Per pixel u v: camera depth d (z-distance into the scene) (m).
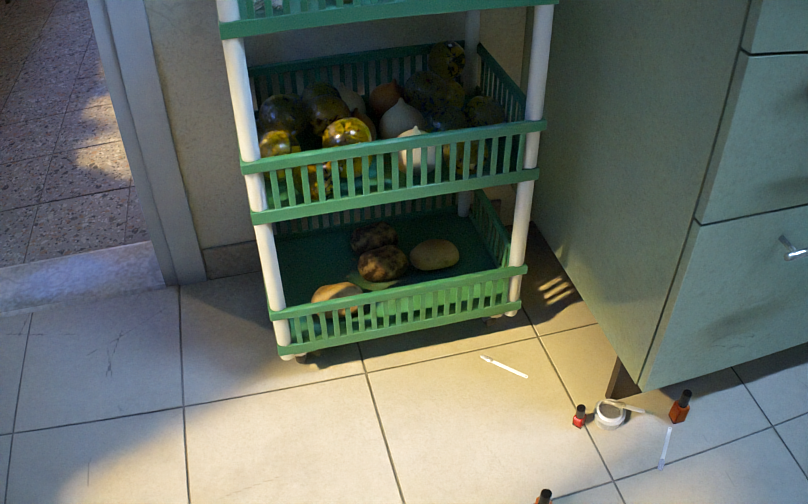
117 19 1.019
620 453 1.084
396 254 1.259
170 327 1.310
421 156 0.961
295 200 0.953
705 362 1.037
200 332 1.301
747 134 0.741
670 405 1.154
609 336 1.123
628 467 1.063
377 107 1.127
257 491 1.040
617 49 0.933
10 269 1.435
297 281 1.276
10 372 1.212
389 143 0.930
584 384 1.197
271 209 0.954
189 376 1.217
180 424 1.136
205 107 1.176
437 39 1.208
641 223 0.962
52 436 1.105
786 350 1.238
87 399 1.171
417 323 1.177
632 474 1.055
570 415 1.147
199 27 1.081
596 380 1.203
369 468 1.075
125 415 1.148
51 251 1.488
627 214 0.998
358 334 1.157
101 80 2.159
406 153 0.952
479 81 1.286
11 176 1.734
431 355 1.256
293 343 1.138
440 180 0.995
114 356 1.251
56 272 1.427
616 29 0.924
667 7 0.793
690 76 0.779
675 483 1.034
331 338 1.147
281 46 1.142
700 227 0.824
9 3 2.899
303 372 1.227
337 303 1.096
